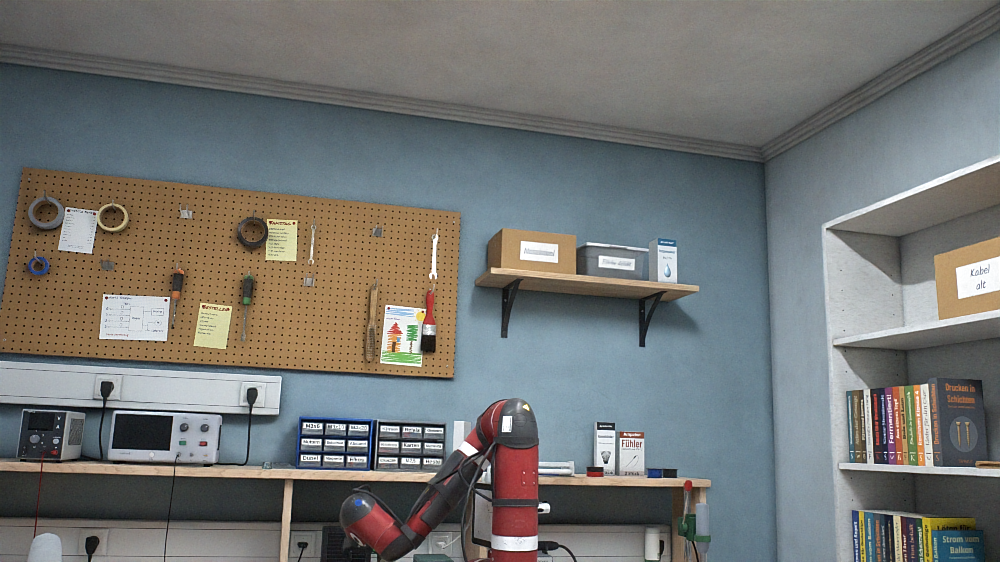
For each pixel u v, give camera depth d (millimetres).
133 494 2543
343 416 2759
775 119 3069
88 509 2501
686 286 2927
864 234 2537
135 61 2752
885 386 2452
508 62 2685
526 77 2791
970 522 2068
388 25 2468
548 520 2879
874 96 2746
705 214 3282
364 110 2983
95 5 2392
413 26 2469
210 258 2718
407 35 2526
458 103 3025
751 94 2861
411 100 2992
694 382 3130
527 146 3129
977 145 2311
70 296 2580
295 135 2897
